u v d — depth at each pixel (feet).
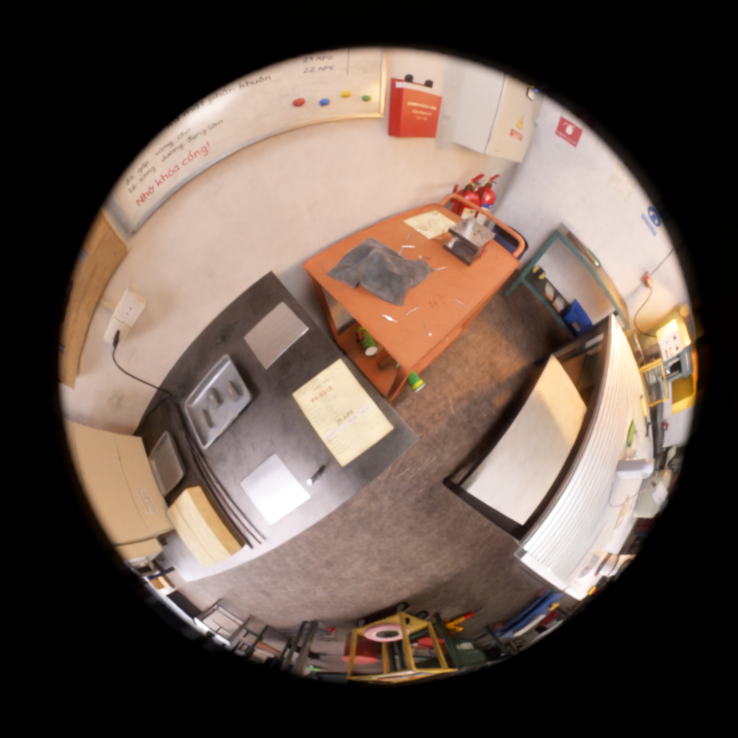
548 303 3.877
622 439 1.160
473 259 1.926
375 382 3.676
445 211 2.340
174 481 1.140
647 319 1.539
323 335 1.648
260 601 2.109
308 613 2.182
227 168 0.647
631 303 2.014
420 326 1.725
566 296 4.331
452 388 4.201
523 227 4.098
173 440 1.271
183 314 1.323
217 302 1.612
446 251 2.034
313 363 1.576
